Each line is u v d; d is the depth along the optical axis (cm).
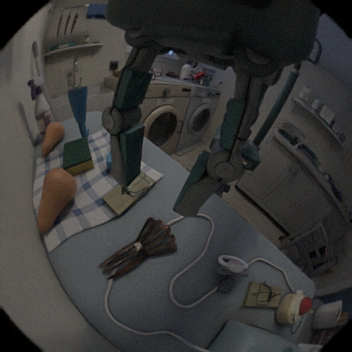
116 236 17.1
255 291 13.7
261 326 8.6
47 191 12.2
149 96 83.3
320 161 87.3
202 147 210.6
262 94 28.6
